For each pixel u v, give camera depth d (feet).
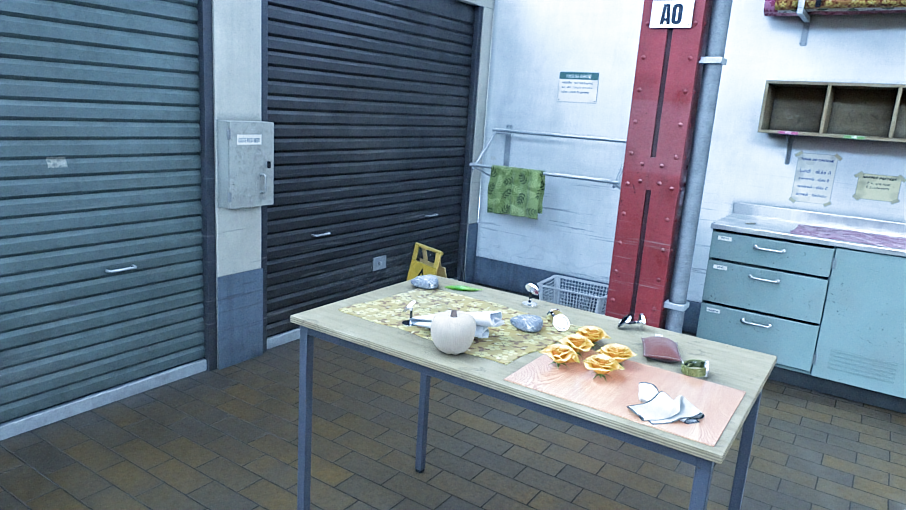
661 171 11.047
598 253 15.920
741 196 13.944
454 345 5.444
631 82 14.868
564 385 5.071
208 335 11.061
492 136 16.091
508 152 16.849
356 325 6.127
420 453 8.477
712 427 4.541
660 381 5.272
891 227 12.465
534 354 5.696
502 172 15.164
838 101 12.699
